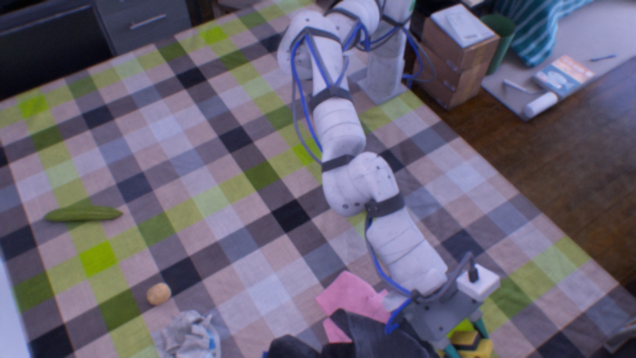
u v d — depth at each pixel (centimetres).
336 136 72.9
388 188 67.9
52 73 151.5
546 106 228.1
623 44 258.7
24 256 112.8
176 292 107.2
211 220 117.7
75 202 121.3
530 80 243.9
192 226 116.8
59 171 127.0
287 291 106.9
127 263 111.4
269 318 103.5
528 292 106.0
